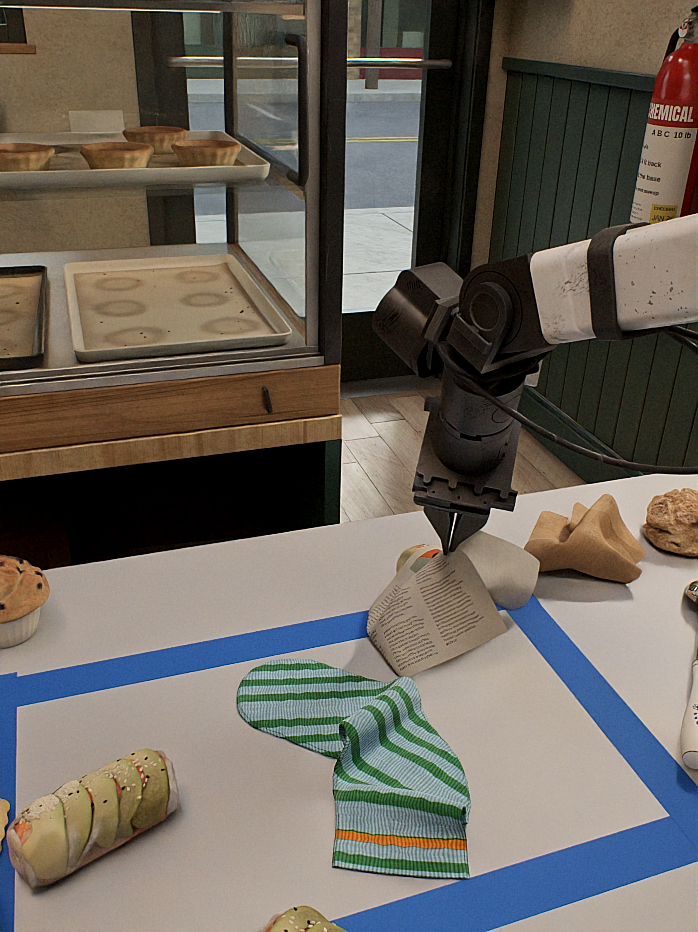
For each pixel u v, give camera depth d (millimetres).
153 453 913
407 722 660
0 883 537
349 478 2481
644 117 2068
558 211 2476
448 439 635
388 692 654
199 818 584
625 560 817
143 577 827
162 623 767
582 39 2261
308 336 929
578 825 587
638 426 2245
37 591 721
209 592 809
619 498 985
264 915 523
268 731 653
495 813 594
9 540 1162
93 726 656
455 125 2745
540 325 512
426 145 2784
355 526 918
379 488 2432
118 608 784
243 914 523
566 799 606
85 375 866
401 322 613
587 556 818
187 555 862
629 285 469
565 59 2346
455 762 628
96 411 873
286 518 1231
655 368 2147
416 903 532
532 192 2597
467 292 539
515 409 607
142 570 837
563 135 2403
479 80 2620
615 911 531
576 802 604
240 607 790
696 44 1746
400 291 617
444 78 2703
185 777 615
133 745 640
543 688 705
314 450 1027
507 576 760
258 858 558
